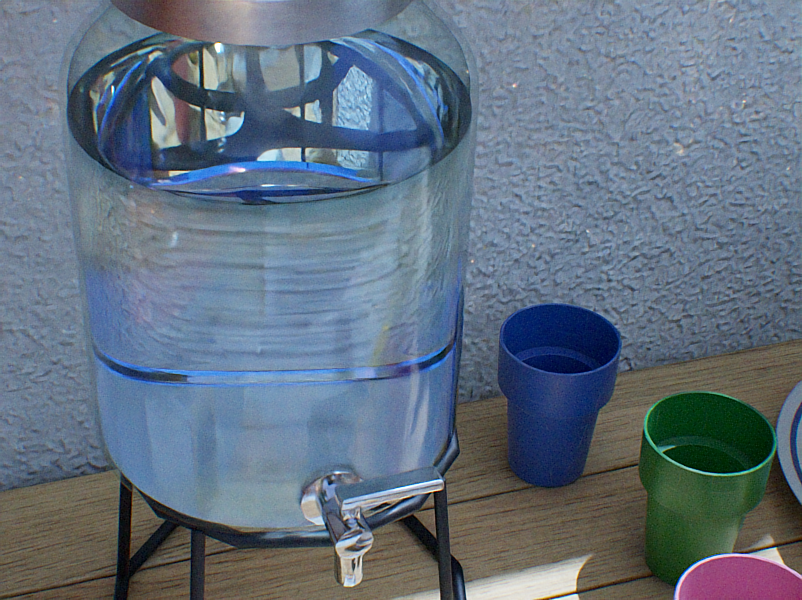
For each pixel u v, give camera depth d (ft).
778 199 3.337
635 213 3.223
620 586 2.849
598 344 3.043
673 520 2.748
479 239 3.124
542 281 3.246
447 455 2.450
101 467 3.136
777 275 3.471
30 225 2.761
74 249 2.820
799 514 3.031
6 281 2.811
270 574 2.846
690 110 3.114
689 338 3.493
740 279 3.439
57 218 2.771
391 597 2.807
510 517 2.997
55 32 2.567
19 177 2.699
